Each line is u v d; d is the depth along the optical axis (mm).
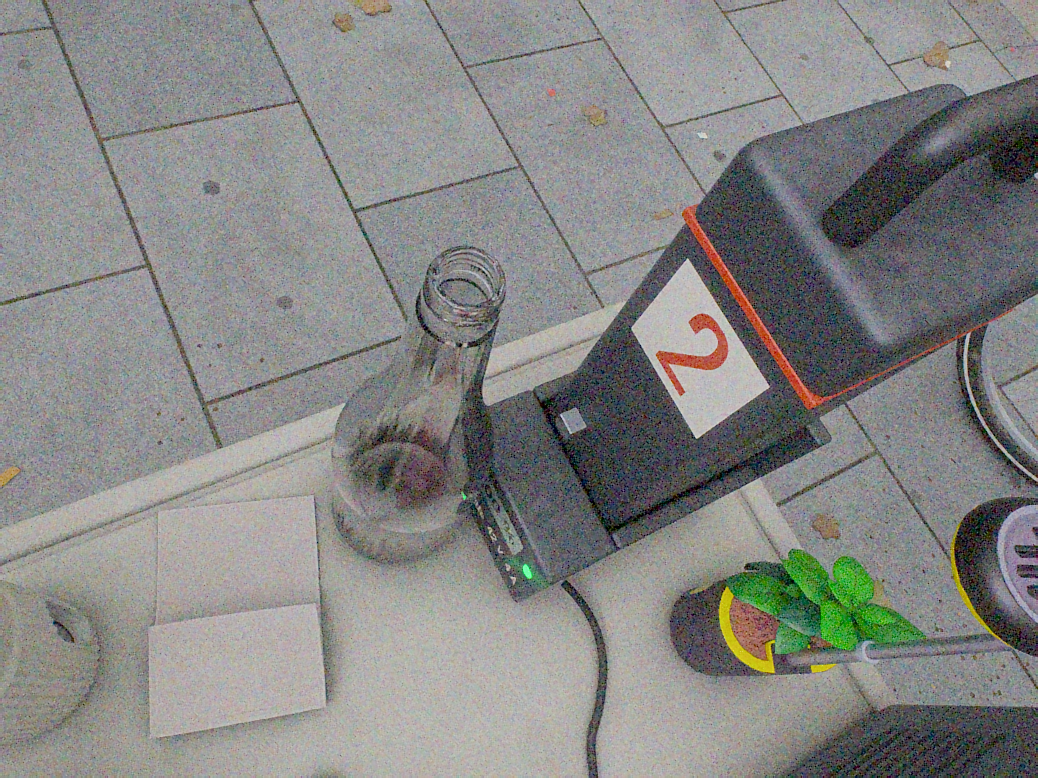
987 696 1346
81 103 1429
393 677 467
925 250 236
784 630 421
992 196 254
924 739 433
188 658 427
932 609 1392
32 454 1157
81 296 1275
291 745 440
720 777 486
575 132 1683
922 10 2170
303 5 1655
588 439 422
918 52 2085
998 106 192
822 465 1467
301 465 508
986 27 2204
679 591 531
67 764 414
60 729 419
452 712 466
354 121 1557
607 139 1697
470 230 1510
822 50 1997
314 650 448
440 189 1538
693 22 1928
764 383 271
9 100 1398
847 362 234
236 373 1280
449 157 1575
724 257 267
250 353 1300
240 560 473
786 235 238
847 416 1529
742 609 450
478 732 465
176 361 1266
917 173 199
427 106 1618
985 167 259
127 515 474
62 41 1478
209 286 1335
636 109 1756
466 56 1704
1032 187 260
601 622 510
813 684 525
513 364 577
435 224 1497
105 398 1215
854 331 227
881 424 1539
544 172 1616
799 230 234
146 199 1377
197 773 425
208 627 431
